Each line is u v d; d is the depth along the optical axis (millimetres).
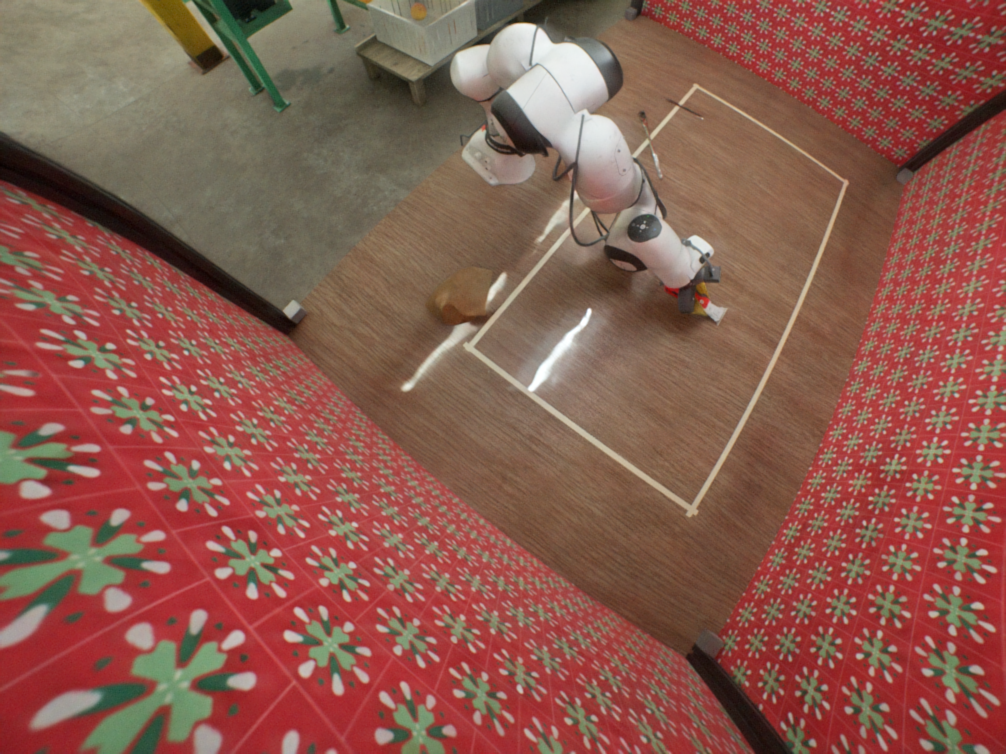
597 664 402
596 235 1058
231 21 1688
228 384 387
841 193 1162
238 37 1759
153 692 118
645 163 1156
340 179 2046
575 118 564
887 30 982
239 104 2279
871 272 1056
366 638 205
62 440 167
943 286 754
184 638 133
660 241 752
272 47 2508
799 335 973
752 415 895
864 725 423
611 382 917
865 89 1130
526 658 316
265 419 396
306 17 2649
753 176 1162
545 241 1046
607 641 513
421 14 2190
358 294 975
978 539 435
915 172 1169
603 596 745
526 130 560
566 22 2626
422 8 2175
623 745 272
